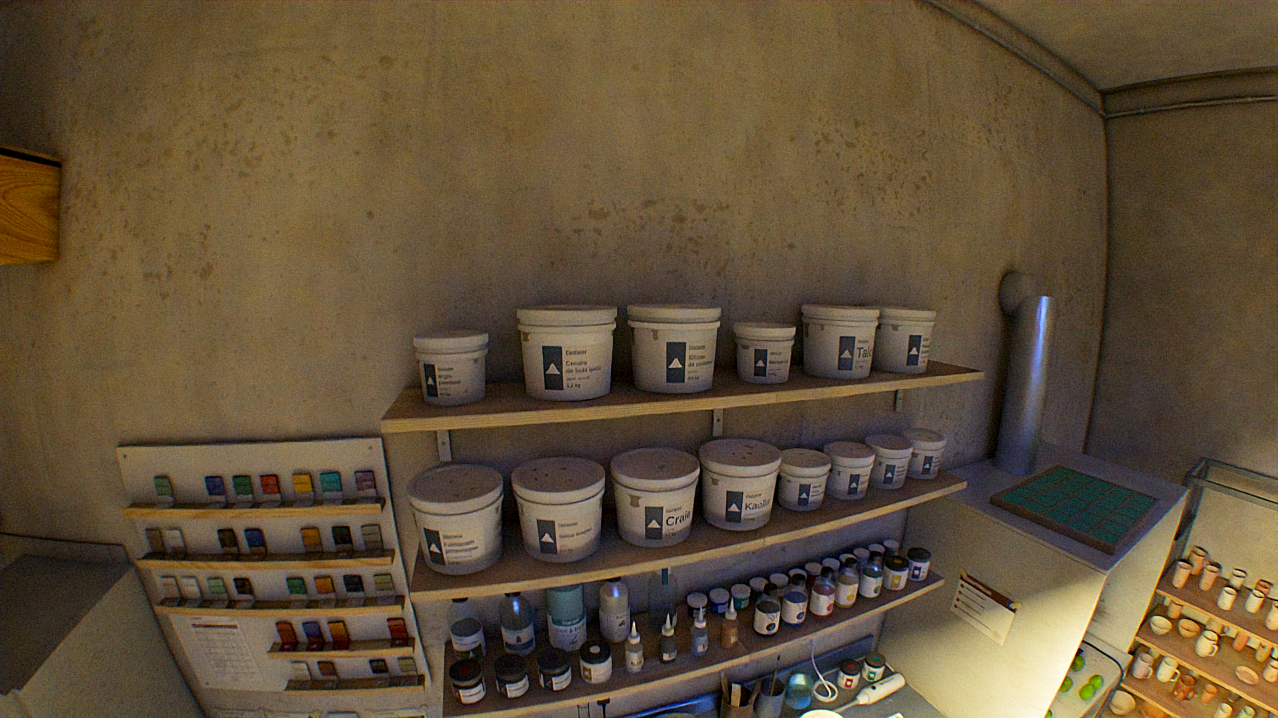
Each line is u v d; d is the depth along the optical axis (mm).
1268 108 847
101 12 488
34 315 553
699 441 1126
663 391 866
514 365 956
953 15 1193
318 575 859
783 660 1376
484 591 761
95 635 509
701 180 1025
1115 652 1241
